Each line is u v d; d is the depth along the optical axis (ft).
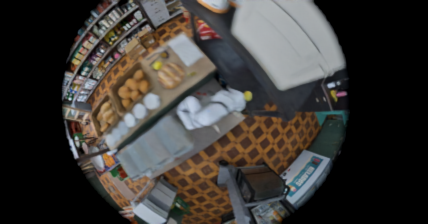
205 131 3.174
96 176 5.159
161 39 6.643
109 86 6.297
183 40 2.611
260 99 2.744
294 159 5.470
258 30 0.990
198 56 2.549
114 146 2.319
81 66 4.174
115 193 5.110
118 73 6.402
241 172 4.622
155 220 2.533
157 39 6.653
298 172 4.208
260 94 2.760
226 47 2.936
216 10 1.426
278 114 1.517
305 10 0.390
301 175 3.833
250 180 3.831
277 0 0.522
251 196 2.819
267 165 5.107
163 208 3.424
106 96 2.277
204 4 1.465
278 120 5.877
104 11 2.736
